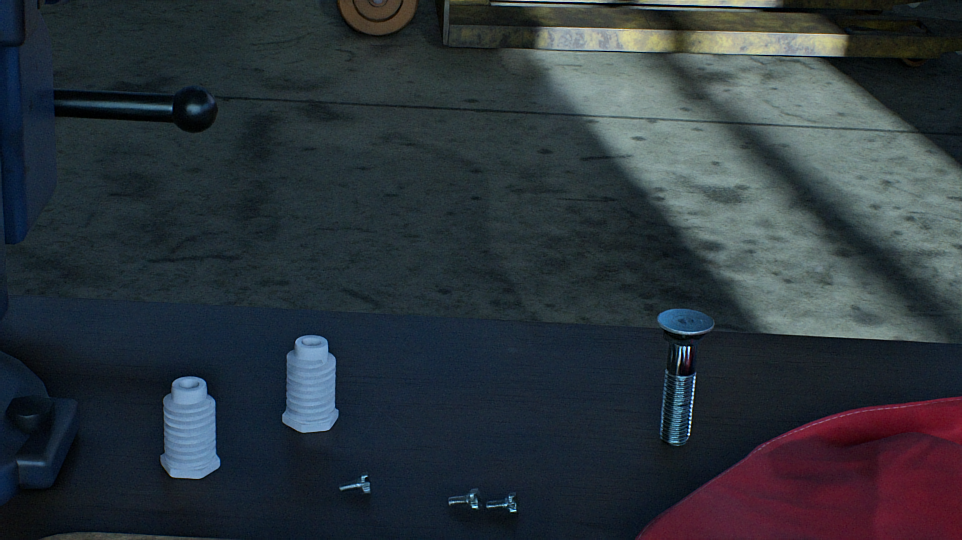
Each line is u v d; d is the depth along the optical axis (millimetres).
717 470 711
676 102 3818
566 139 3584
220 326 808
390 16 4139
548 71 3974
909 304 2943
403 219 3179
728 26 4037
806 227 3222
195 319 814
